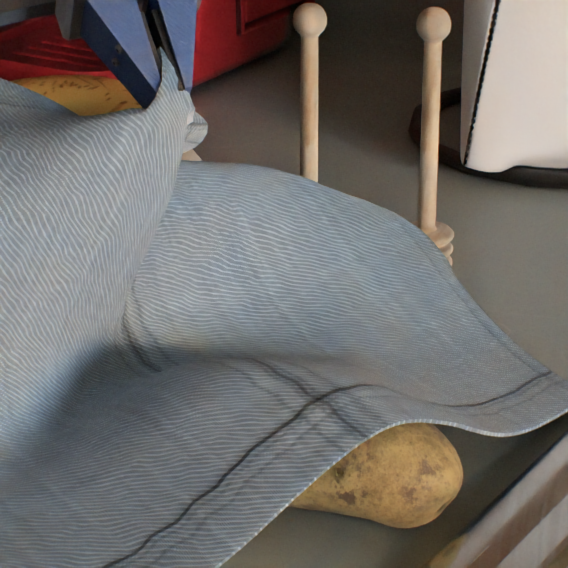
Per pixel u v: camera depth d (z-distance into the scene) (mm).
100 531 374
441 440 388
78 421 422
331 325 480
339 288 490
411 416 388
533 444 434
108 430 402
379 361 464
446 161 656
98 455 395
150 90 425
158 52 429
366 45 847
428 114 502
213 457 381
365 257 499
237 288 482
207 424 389
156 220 433
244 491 371
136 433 395
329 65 811
